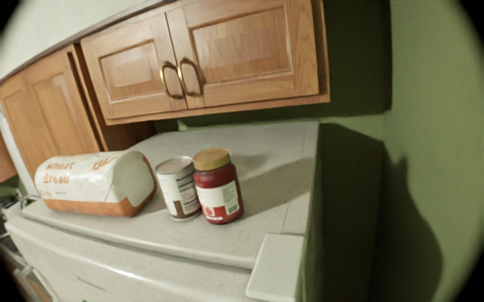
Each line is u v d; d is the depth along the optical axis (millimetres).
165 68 670
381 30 717
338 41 777
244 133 861
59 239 420
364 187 947
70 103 882
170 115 753
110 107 804
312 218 410
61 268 425
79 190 438
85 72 834
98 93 799
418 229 480
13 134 1163
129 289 335
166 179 386
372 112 828
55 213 517
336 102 858
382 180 874
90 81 855
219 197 363
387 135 773
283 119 953
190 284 289
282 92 585
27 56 878
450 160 337
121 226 430
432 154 409
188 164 396
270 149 666
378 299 869
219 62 610
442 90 352
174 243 363
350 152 912
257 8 527
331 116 884
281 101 615
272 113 958
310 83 554
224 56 600
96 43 719
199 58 632
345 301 1237
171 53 645
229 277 290
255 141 755
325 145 936
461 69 282
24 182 2048
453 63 303
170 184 388
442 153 366
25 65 892
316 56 536
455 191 319
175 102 704
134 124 1067
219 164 355
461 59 277
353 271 1134
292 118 939
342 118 873
